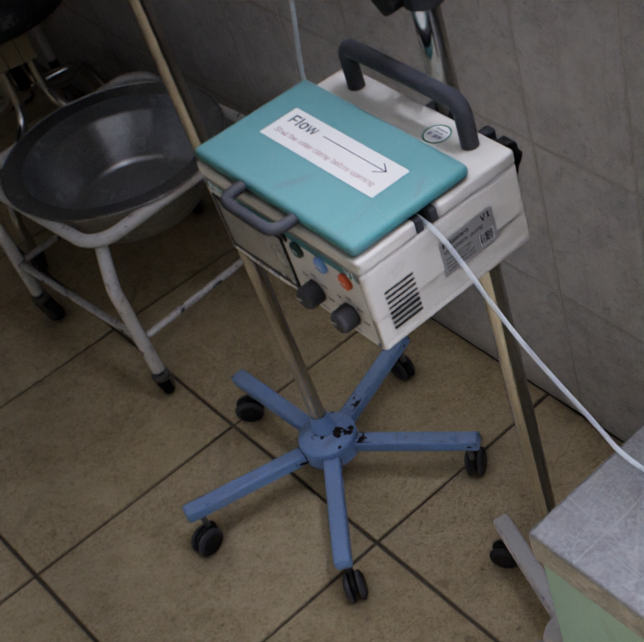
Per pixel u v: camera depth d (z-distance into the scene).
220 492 2.017
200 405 2.307
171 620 1.990
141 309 2.511
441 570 1.994
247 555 2.060
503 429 2.181
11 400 2.380
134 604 2.019
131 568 2.069
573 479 2.088
